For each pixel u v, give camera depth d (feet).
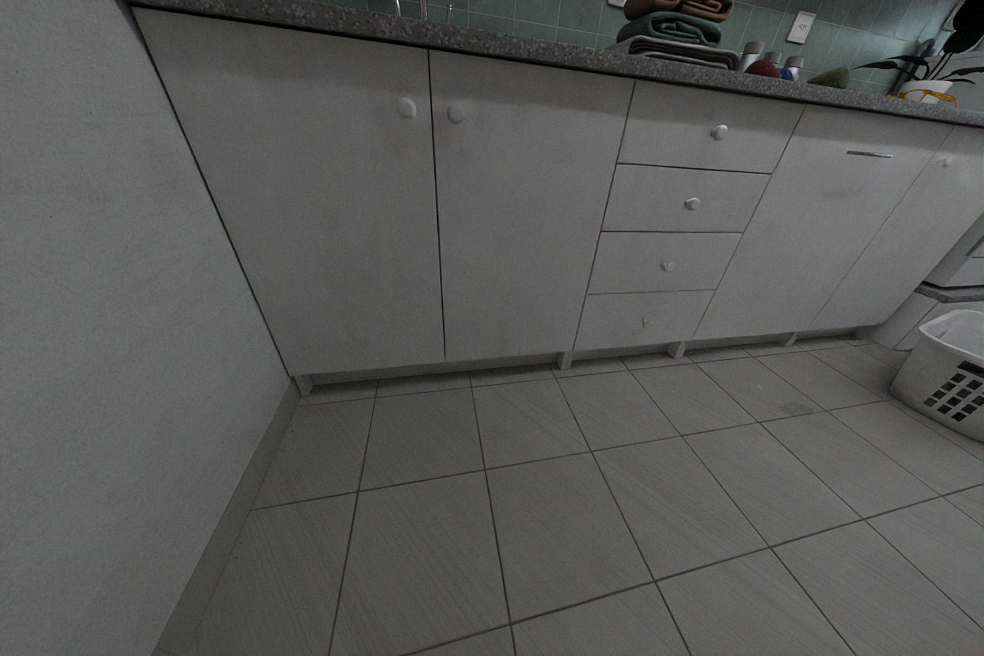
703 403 3.512
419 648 1.722
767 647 1.839
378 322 2.806
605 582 2.042
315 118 1.932
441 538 2.179
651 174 2.628
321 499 2.332
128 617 1.365
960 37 3.514
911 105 2.744
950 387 3.608
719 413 3.402
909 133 2.993
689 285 3.427
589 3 3.388
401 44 1.894
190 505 1.727
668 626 1.882
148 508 1.487
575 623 1.861
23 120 1.116
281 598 1.849
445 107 2.051
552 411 3.235
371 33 1.728
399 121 2.036
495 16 3.273
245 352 2.297
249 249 2.247
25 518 1.056
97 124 1.366
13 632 1.010
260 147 1.948
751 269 3.510
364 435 2.819
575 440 2.956
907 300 4.626
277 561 1.997
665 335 3.791
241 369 2.239
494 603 1.909
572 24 3.453
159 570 1.522
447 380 3.494
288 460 2.565
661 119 2.403
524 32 3.397
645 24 2.476
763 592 2.064
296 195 2.131
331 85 1.865
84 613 1.206
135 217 1.513
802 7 3.873
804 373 4.136
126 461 1.399
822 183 3.082
